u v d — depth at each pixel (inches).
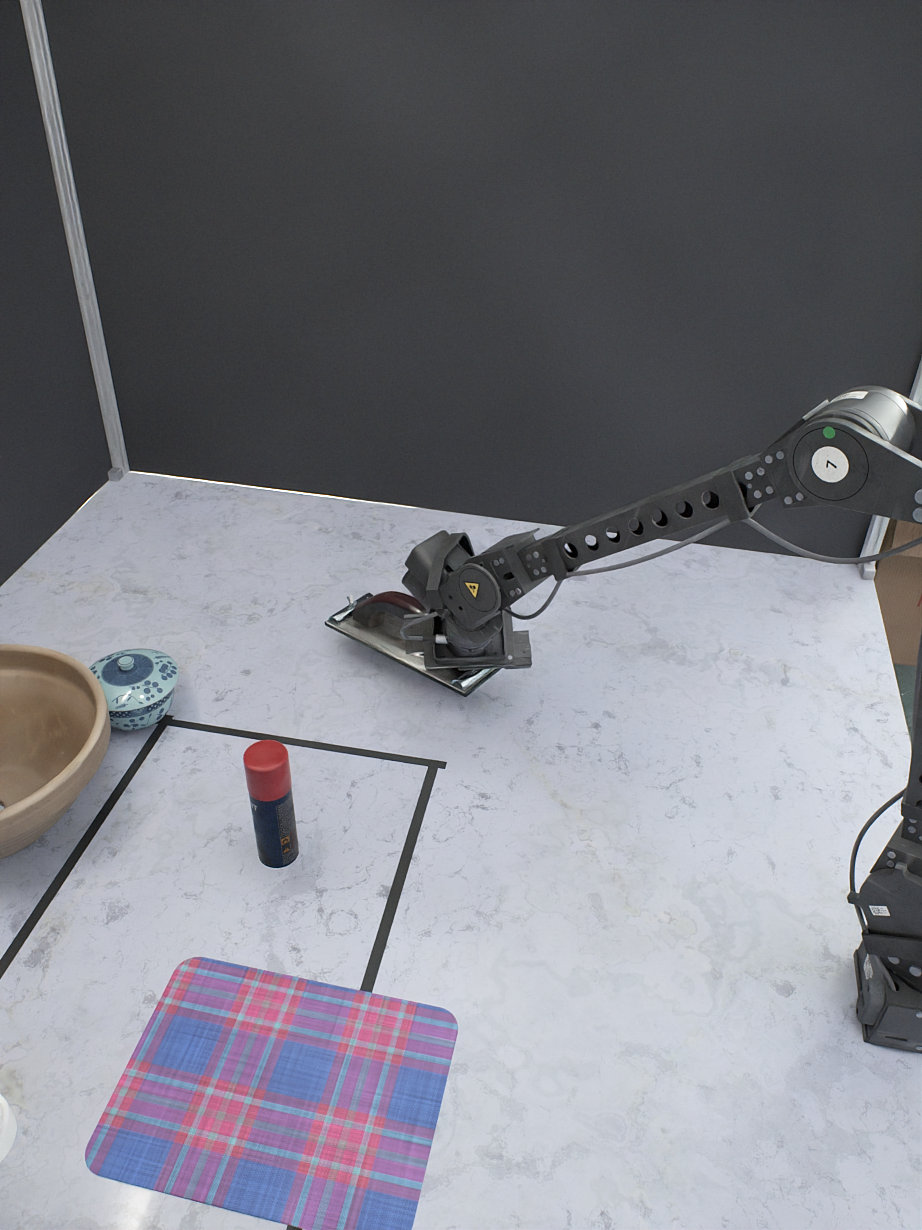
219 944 37.30
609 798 43.79
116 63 51.37
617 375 55.77
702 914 38.90
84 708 42.49
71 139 54.25
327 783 44.14
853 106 45.64
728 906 39.23
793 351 52.91
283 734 46.60
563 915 38.74
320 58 49.24
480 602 38.94
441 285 54.84
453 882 39.91
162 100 52.02
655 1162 31.16
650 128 48.02
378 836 41.75
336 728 47.02
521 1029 34.79
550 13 46.02
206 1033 34.30
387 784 44.18
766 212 49.15
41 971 36.14
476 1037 34.51
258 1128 31.69
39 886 39.21
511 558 37.64
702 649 52.55
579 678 50.40
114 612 54.00
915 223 47.99
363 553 59.29
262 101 51.03
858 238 48.94
